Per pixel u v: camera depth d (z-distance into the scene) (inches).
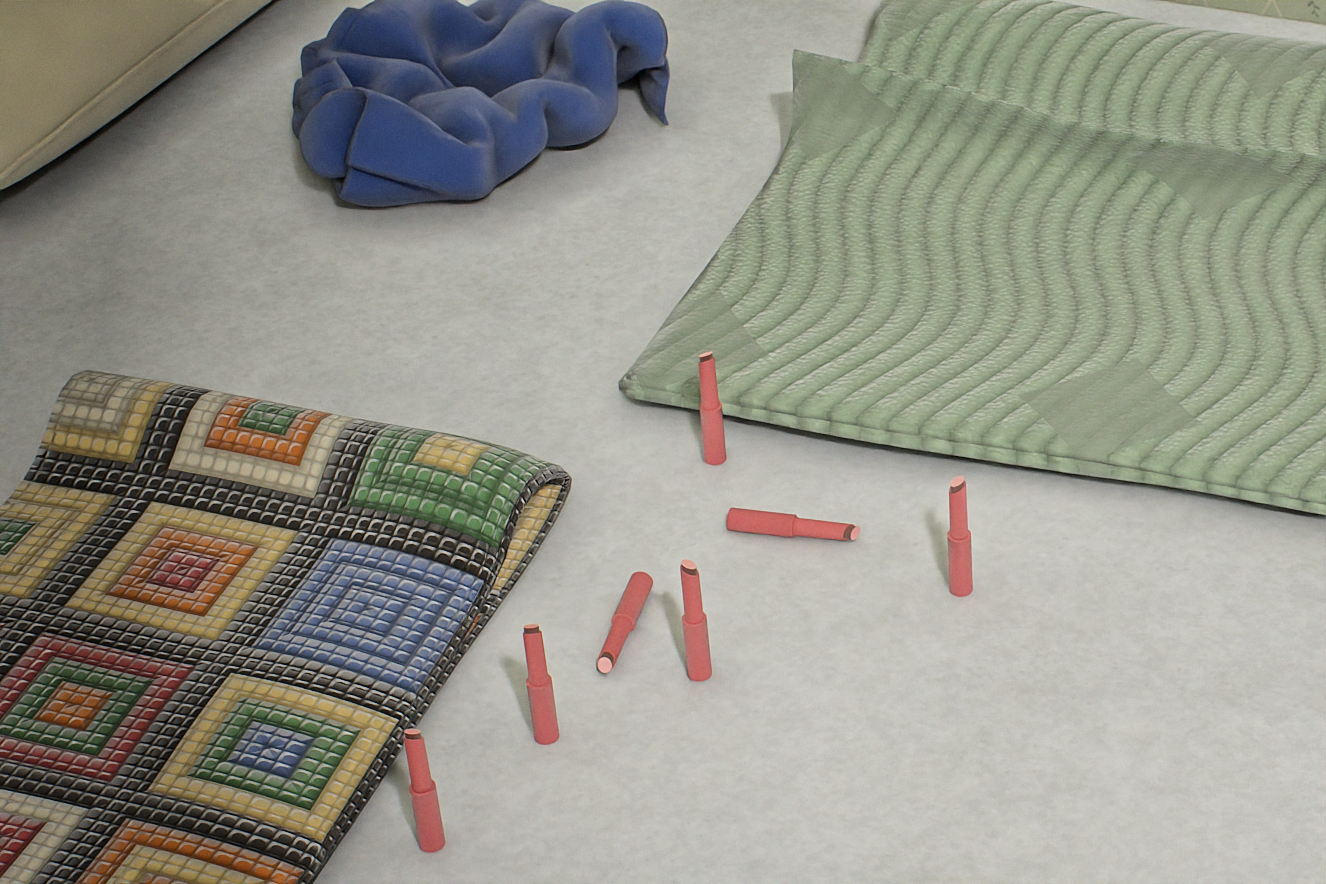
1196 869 63.20
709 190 86.78
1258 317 79.25
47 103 85.18
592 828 64.40
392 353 79.99
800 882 62.89
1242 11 100.08
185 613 69.31
